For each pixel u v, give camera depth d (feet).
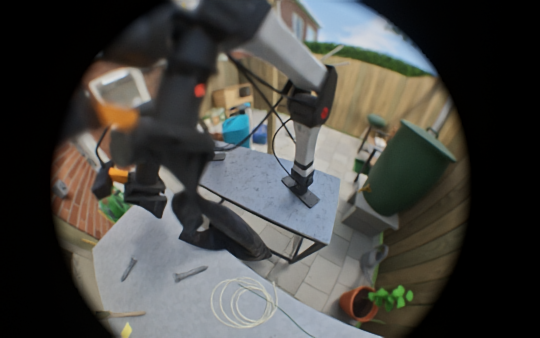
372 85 5.162
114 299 0.537
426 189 1.461
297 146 1.129
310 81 0.571
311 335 0.543
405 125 1.508
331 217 1.524
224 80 9.858
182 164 0.471
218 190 1.892
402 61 3.339
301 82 0.607
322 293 2.632
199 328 0.582
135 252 0.945
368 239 3.497
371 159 4.339
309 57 0.454
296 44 0.373
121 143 0.383
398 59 3.320
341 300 2.284
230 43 0.316
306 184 1.509
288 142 7.686
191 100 0.322
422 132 1.245
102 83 4.337
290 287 2.856
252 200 1.756
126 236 1.053
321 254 3.413
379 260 2.358
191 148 0.391
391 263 2.209
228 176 2.086
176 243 1.074
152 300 0.663
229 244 1.161
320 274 3.011
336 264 3.145
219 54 0.302
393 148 1.948
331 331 0.536
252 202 1.735
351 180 5.426
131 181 0.607
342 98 7.181
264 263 3.363
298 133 1.002
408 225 2.242
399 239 2.382
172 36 0.202
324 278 2.915
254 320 0.662
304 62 0.467
